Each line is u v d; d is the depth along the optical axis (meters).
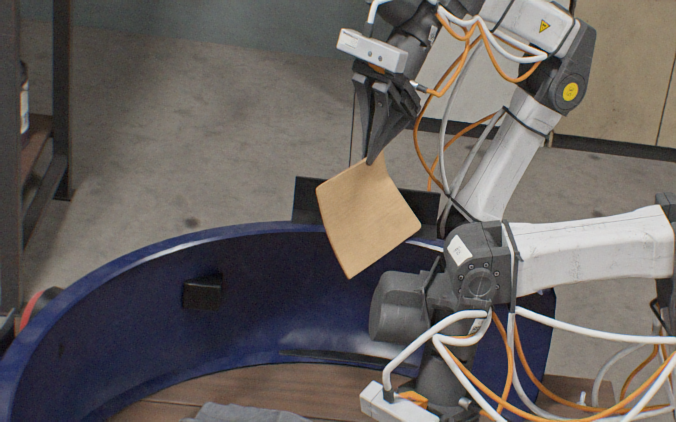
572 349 3.478
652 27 4.223
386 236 1.811
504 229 1.452
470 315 1.411
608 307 3.671
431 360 1.473
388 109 1.782
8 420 1.403
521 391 1.526
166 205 3.776
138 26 4.690
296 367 1.895
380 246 1.806
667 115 4.363
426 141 4.339
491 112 4.338
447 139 4.373
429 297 1.431
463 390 1.489
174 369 1.841
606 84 4.306
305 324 1.921
